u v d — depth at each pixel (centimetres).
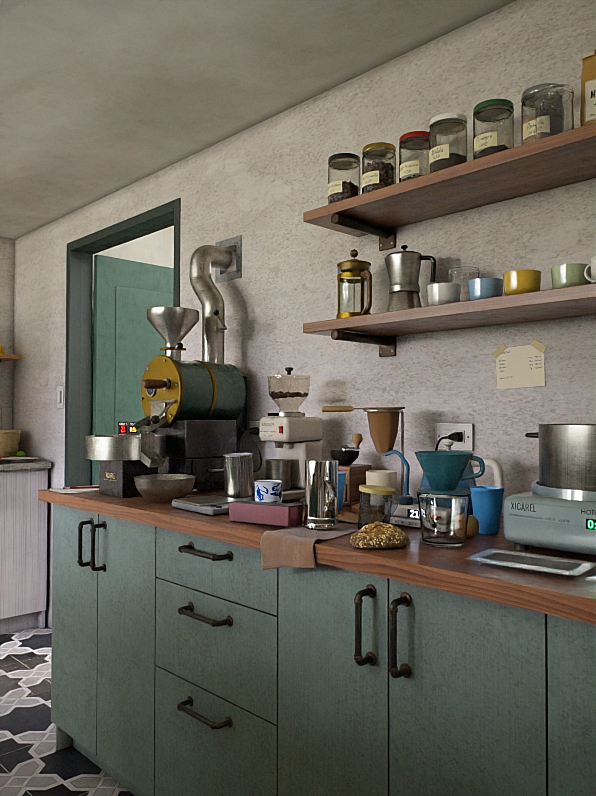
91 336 359.8
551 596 98.4
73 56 198.5
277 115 236.7
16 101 227.2
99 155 274.4
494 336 174.3
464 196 169.4
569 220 160.5
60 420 358.1
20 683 287.8
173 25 182.6
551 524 122.2
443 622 117.5
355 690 131.7
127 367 369.5
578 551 119.3
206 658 166.9
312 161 223.7
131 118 240.0
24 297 395.5
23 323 396.0
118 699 197.6
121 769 195.7
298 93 221.1
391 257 178.2
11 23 181.8
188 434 216.5
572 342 159.5
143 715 187.5
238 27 183.5
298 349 227.0
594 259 134.4
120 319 366.9
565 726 101.6
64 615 224.0
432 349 188.0
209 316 236.4
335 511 148.1
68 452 350.0
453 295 164.3
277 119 236.6
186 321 222.9
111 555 201.9
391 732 125.2
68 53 196.9
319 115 221.6
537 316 158.2
